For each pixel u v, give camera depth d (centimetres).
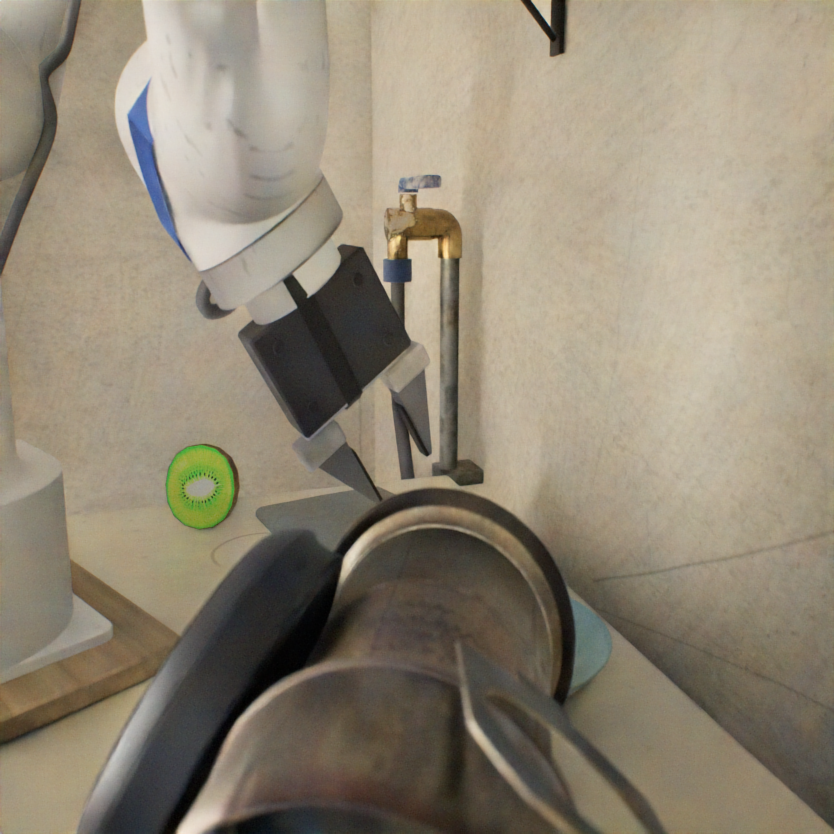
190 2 31.0
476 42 85.5
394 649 23.4
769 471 47.2
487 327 86.9
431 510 32.6
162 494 127.1
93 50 113.6
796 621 45.8
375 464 137.3
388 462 129.1
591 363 66.2
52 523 42.2
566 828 15.4
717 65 49.6
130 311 121.0
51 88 47.9
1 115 42.0
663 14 54.5
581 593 70.0
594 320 65.4
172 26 31.2
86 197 116.5
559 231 70.2
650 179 56.9
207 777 23.0
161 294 122.0
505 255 81.4
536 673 26.9
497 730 17.4
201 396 126.4
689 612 55.4
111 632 44.0
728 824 32.6
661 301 56.5
